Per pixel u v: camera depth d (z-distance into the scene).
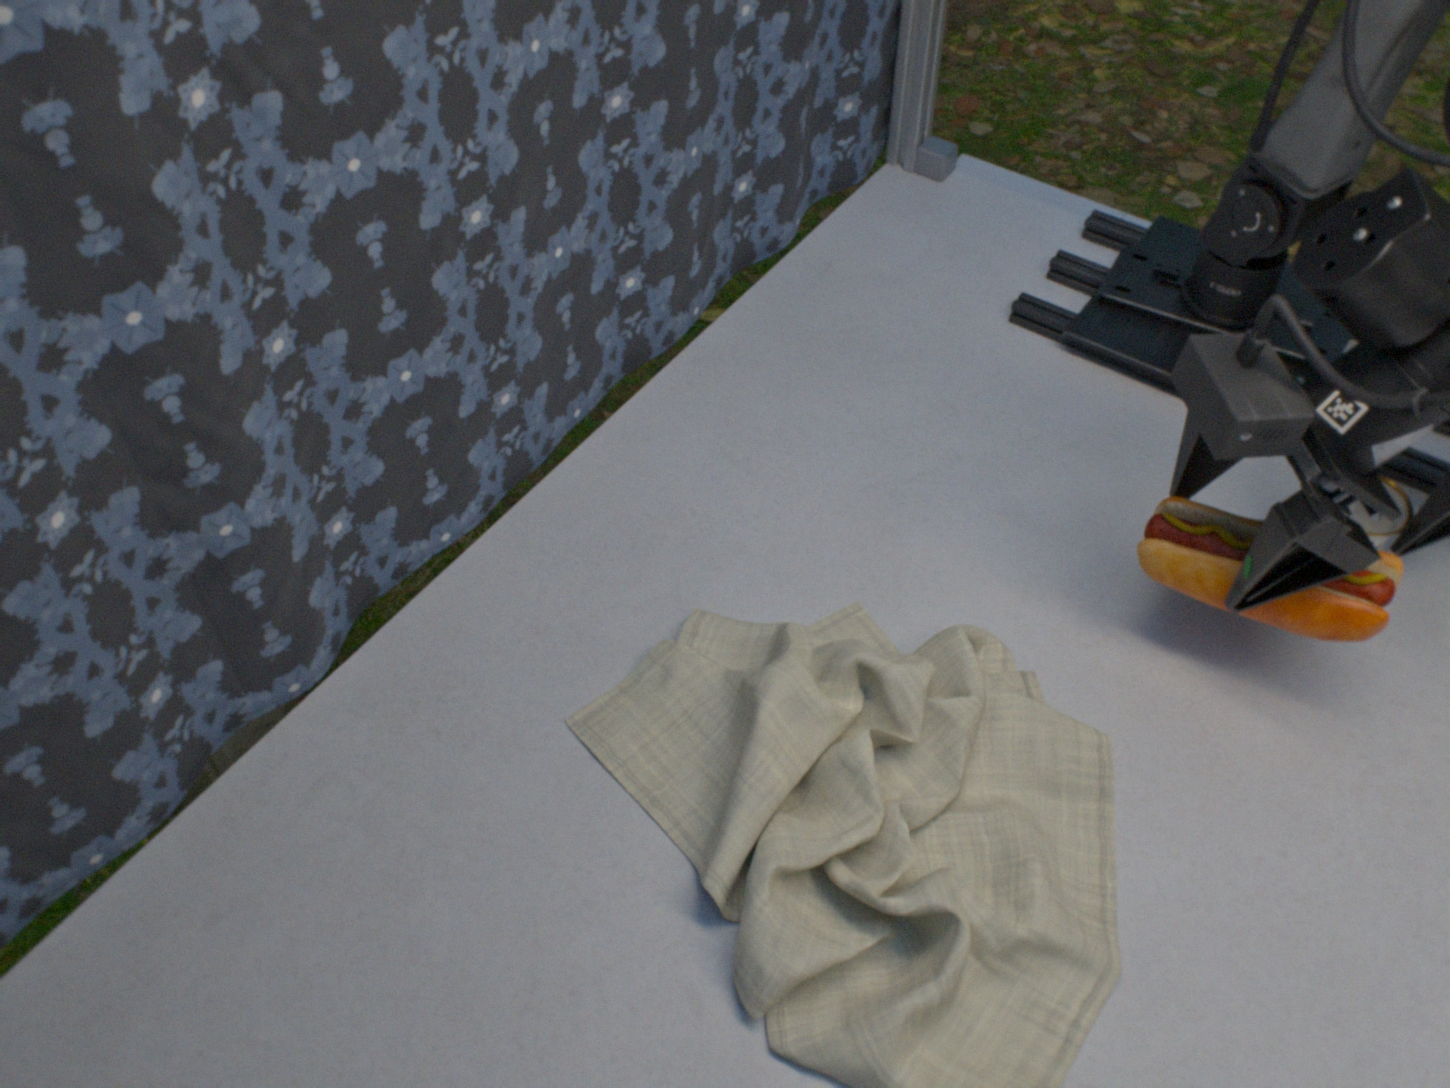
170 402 0.684
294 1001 0.743
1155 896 0.783
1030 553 0.955
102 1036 0.731
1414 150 0.791
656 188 0.982
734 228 1.124
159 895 0.785
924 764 0.822
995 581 0.938
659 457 1.018
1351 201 0.700
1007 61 3.072
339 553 0.872
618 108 0.912
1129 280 1.099
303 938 0.767
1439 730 0.858
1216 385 0.714
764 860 0.744
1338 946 0.763
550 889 0.787
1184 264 1.112
